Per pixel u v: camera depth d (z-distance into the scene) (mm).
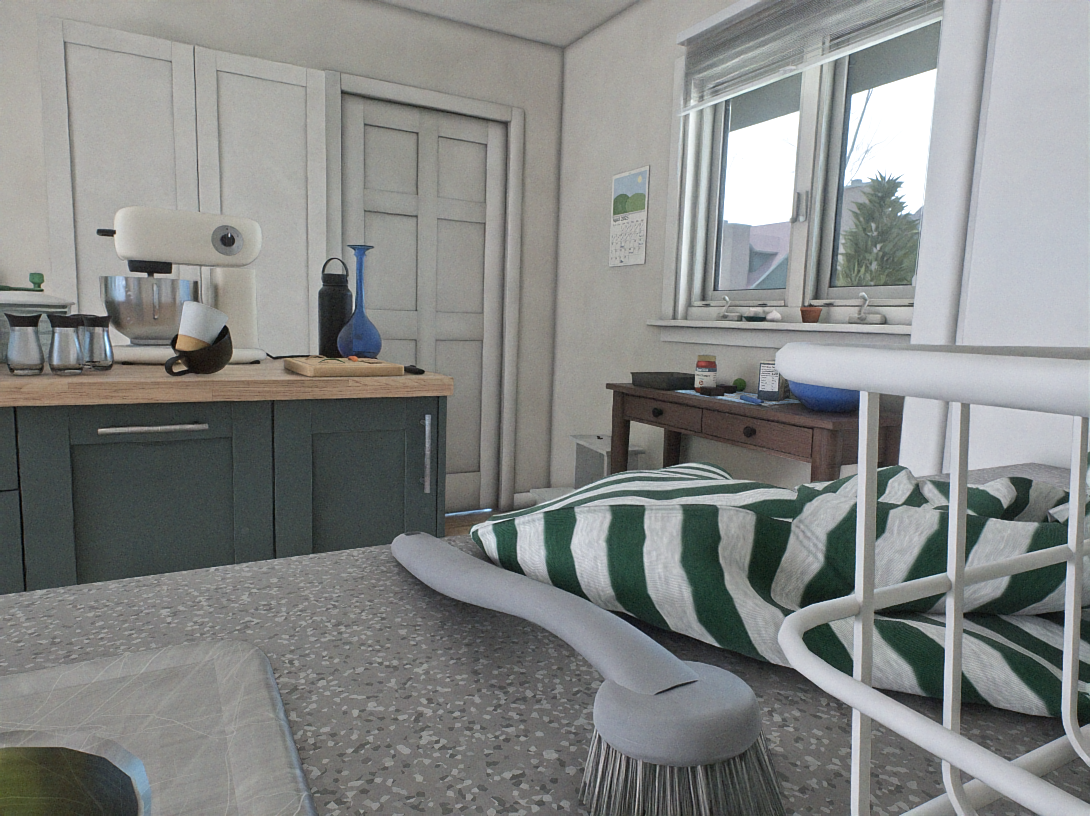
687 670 187
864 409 134
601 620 208
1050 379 76
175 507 1308
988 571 158
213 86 2577
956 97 776
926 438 816
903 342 2022
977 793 160
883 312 2139
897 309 2099
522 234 3656
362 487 1475
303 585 328
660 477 391
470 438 3693
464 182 3507
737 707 168
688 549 279
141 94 2481
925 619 280
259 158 2686
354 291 3301
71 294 2446
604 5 3132
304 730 215
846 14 2117
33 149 2644
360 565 357
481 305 3631
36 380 1163
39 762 206
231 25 2905
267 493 1376
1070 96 681
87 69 2399
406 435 1500
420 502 1534
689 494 351
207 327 1329
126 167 2485
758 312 2504
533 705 233
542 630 289
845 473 2222
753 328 2449
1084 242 674
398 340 3442
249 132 2659
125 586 321
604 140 3345
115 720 214
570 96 3603
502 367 3718
